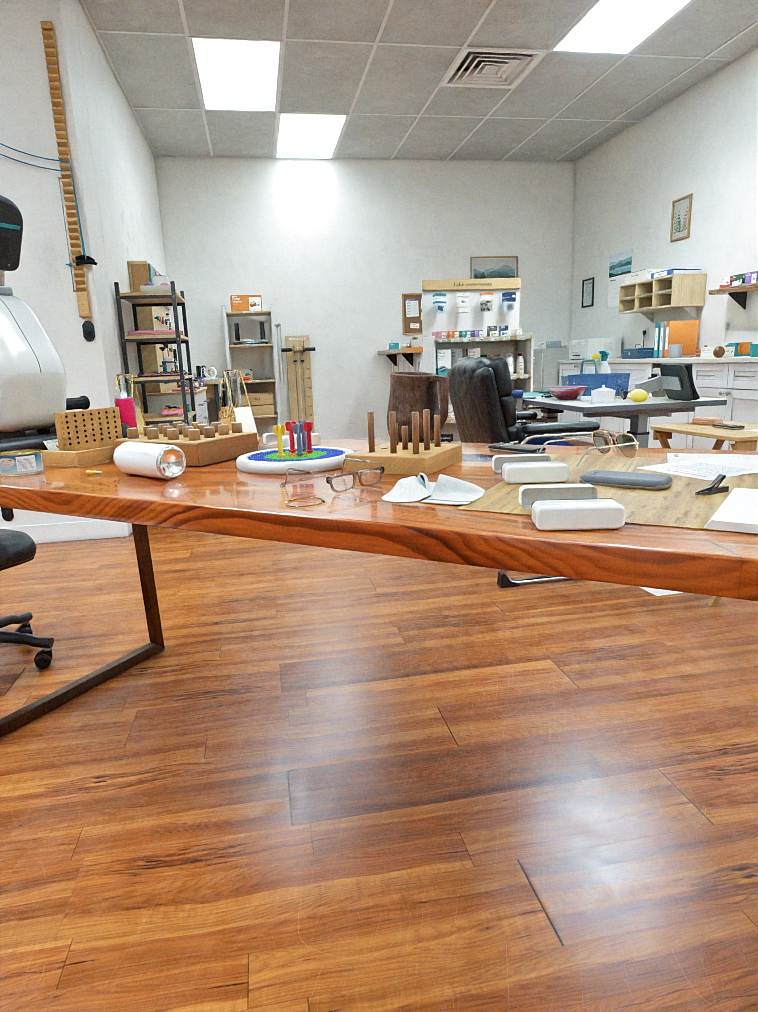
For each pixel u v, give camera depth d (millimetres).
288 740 1669
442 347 5167
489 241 7020
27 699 1931
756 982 986
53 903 1184
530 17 3970
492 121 5701
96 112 3841
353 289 6872
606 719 1708
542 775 1491
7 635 2102
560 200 7063
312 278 6774
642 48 4433
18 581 3038
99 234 3678
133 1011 979
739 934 1068
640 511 828
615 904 1135
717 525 731
